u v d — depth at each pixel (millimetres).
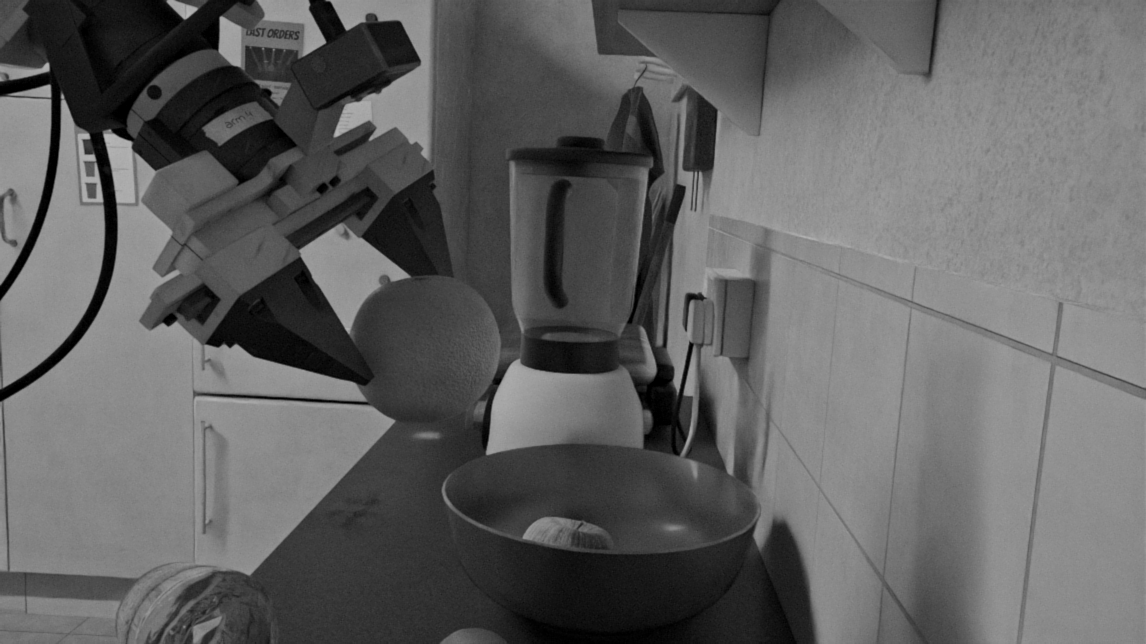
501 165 2840
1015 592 337
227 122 416
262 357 402
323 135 431
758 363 913
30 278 2342
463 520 642
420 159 499
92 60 412
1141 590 261
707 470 789
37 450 2410
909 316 467
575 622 620
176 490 2409
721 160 1398
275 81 2180
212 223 394
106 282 584
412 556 803
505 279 2892
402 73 420
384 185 469
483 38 2785
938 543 413
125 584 2525
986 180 401
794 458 722
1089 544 289
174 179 378
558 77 2792
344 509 908
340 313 2258
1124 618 269
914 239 490
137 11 415
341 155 473
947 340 414
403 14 2145
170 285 365
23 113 2281
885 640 479
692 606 632
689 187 1961
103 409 2385
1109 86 307
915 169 495
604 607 609
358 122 2185
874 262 534
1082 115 323
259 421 2309
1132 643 265
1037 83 359
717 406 1218
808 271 708
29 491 2428
